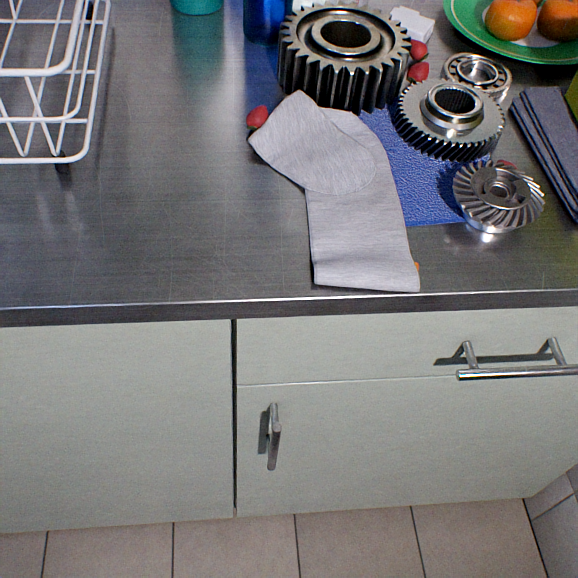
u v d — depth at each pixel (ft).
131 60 2.330
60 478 2.867
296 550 3.933
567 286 1.790
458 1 2.658
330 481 3.252
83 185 1.919
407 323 1.942
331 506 3.665
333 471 3.117
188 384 2.170
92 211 1.856
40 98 2.048
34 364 1.962
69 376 2.048
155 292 1.690
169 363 2.031
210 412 2.386
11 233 1.786
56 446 2.541
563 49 2.509
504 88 2.307
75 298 1.662
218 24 2.514
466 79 2.323
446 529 4.065
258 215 1.887
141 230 1.822
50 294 1.665
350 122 2.146
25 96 2.164
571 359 2.259
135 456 2.711
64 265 1.727
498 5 2.450
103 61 2.315
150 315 1.712
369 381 2.272
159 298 1.679
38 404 2.203
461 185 1.883
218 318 1.754
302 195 1.950
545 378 2.381
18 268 1.712
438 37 2.554
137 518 3.534
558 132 2.120
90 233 1.803
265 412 2.429
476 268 1.810
